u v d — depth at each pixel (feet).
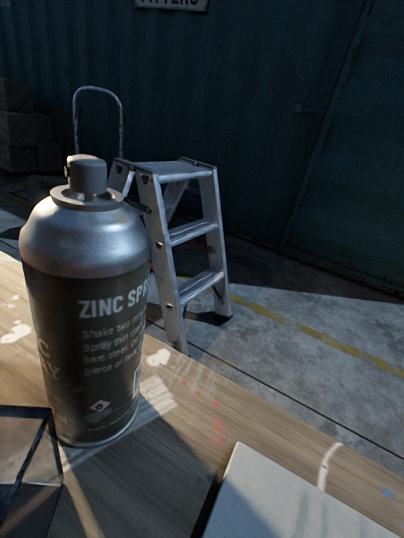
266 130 7.228
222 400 0.789
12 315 0.926
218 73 7.283
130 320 0.488
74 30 8.795
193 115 7.942
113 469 0.597
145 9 7.537
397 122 5.716
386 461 3.294
